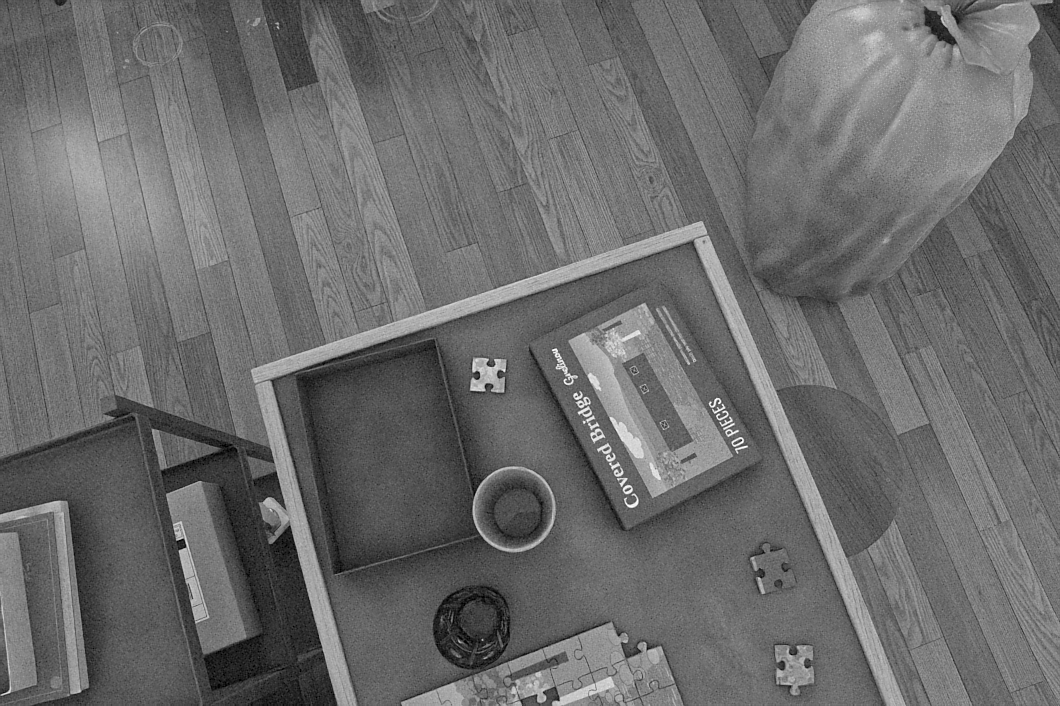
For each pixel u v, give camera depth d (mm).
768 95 1689
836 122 1396
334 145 1981
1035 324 1822
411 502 1008
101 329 1880
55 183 1977
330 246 1915
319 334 1862
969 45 1193
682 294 1069
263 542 1273
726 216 1907
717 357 1047
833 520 1295
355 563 992
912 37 1250
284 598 1594
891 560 1703
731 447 981
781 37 2023
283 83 2028
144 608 942
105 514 970
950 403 1783
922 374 1801
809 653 949
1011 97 1244
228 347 1860
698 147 1953
